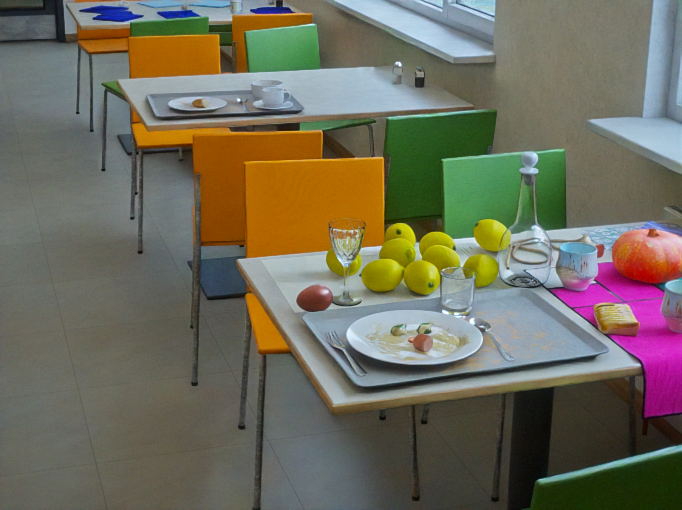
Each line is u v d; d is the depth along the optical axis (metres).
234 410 3.817
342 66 6.507
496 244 2.962
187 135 5.204
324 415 3.790
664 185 3.576
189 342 4.307
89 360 4.158
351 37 6.313
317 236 3.484
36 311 4.563
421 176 4.090
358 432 3.688
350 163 3.463
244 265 2.893
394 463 3.512
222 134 3.731
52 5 9.941
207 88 4.769
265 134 3.747
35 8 9.908
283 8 6.606
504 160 3.529
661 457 1.866
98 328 4.417
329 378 2.314
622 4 3.712
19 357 4.175
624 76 3.738
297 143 3.773
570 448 3.605
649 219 3.672
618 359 2.407
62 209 5.746
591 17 3.901
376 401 2.236
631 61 3.691
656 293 2.741
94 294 4.730
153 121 4.247
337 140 6.716
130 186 6.112
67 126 7.277
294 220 3.466
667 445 3.628
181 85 4.818
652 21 3.562
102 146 6.326
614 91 3.804
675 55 3.595
